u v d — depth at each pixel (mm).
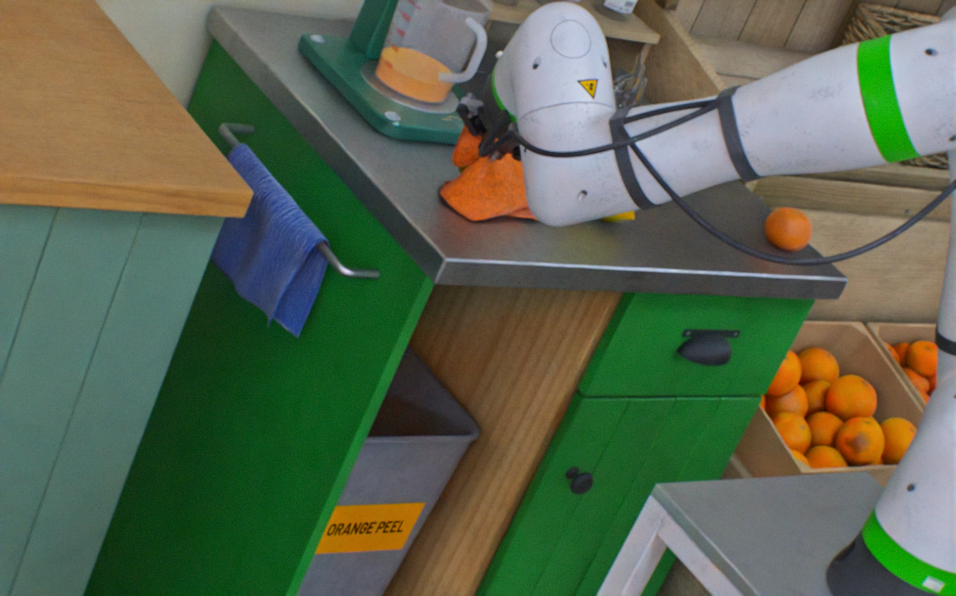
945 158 3343
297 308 2548
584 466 2743
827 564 2215
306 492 2581
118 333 2350
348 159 2500
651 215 2699
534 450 2711
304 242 2490
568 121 2129
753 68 3266
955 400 2124
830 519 2308
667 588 3058
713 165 2073
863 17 3339
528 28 2167
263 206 2557
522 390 2734
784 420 3036
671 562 2988
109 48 2498
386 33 2732
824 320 3280
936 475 2070
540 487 2720
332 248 2554
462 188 2477
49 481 2428
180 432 2820
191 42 2779
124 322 2345
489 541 2776
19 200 2143
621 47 3089
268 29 2752
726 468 2974
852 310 3305
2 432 2343
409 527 2813
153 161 2276
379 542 2800
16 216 2179
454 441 2735
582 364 2651
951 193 2208
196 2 2745
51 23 2497
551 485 2729
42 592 2528
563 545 2823
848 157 2016
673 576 3050
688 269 2591
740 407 2852
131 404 2424
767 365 2828
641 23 3067
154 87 2449
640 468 2814
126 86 2421
